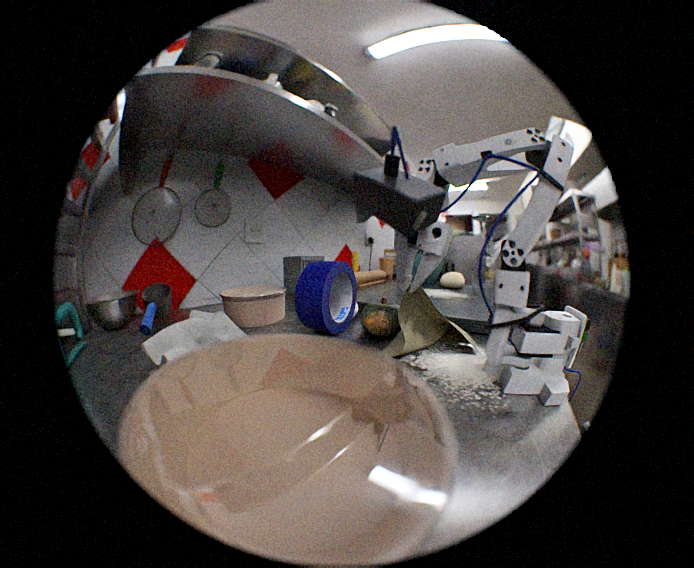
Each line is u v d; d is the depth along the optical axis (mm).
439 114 877
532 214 62
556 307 687
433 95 662
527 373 65
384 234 1238
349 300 296
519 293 79
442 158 123
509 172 88
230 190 431
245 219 486
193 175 318
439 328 213
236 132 293
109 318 82
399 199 98
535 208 58
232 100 171
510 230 2302
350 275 283
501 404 67
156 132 119
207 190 360
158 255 278
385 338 237
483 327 200
